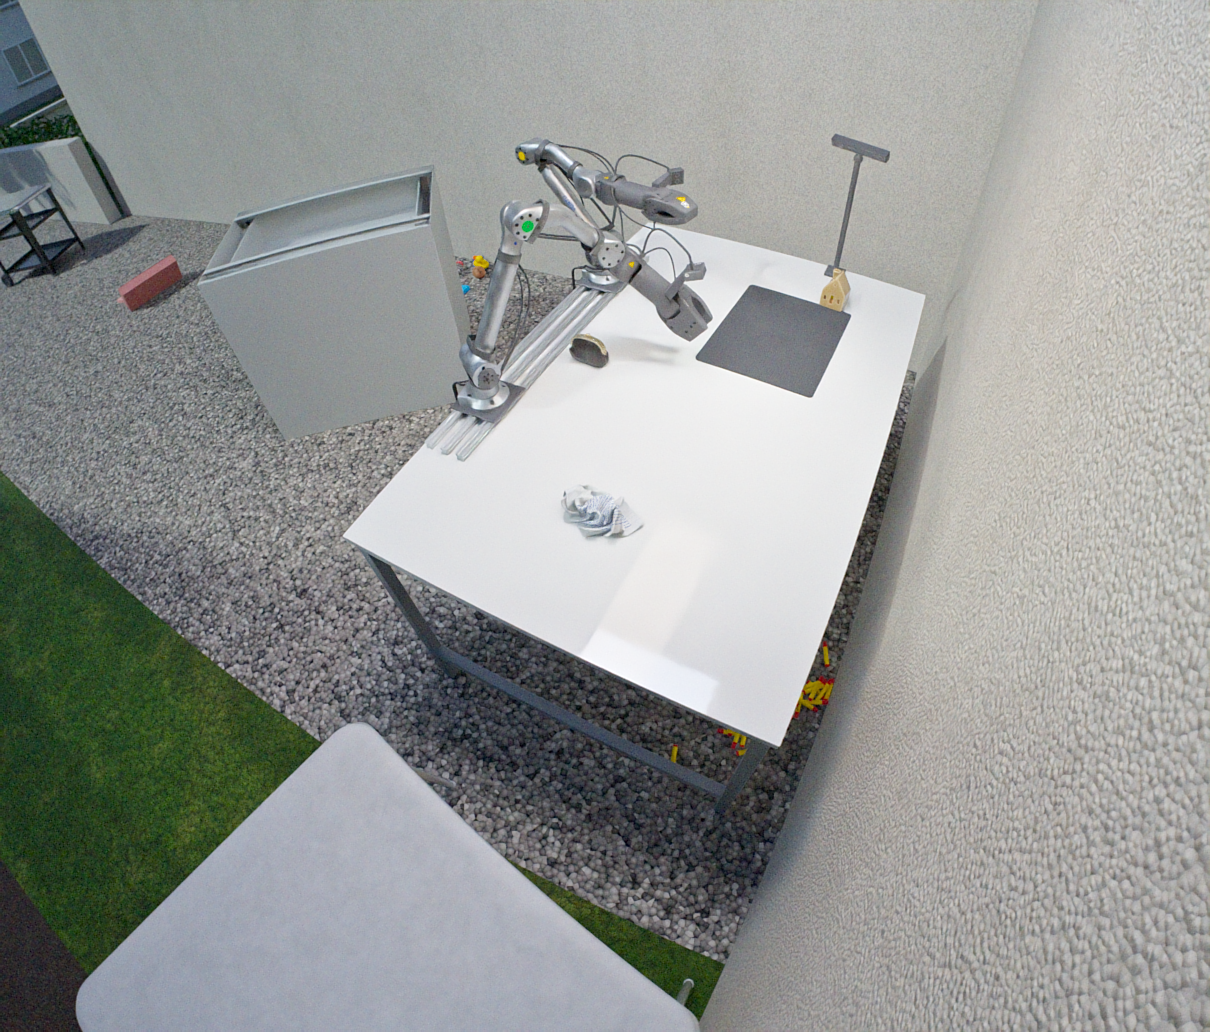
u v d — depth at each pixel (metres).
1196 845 0.206
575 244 3.035
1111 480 0.443
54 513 2.368
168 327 3.268
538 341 1.609
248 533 2.252
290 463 2.474
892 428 2.479
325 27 2.496
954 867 0.463
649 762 1.501
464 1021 0.778
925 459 1.604
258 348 2.164
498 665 1.905
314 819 0.972
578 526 1.236
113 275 3.877
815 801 1.278
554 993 0.808
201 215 4.223
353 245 1.955
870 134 1.992
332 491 2.366
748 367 1.512
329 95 2.845
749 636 1.080
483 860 0.939
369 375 2.417
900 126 1.915
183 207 4.243
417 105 2.711
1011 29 1.477
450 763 1.715
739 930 1.415
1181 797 0.231
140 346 3.171
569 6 2.052
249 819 0.969
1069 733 0.375
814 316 1.645
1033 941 0.297
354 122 2.940
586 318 1.631
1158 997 0.181
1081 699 0.377
